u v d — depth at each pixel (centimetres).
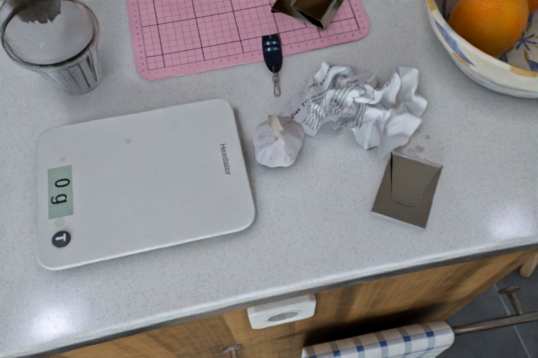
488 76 50.7
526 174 53.9
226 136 55.4
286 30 63.9
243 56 62.3
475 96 58.6
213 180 52.9
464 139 56.1
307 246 51.1
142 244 49.9
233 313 58.6
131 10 66.3
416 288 67.1
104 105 60.1
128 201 52.2
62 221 51.4
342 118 56.3
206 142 55.1
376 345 74.9
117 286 50.0
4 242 52.6
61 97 60.8
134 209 51.7
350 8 65.1
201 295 49.2
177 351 70.6
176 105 59.8
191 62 62.2
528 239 51.0
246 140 57.2
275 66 60.8
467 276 66.5
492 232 51.1
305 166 55.3
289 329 74.5
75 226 51.1
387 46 62.5
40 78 62.1
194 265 50.6
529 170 54.1
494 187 53.3
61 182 53.4
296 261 50.4
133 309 48.9
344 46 62.8
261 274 49.9
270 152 52.1
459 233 51.1
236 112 59.0
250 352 84.7
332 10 63.4
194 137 55.5
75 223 51.3
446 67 60.6
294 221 52.4
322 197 53.5
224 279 49.8
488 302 138.2
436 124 57.1
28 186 55.5
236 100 59.8
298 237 51.6
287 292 50.6
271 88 60.4
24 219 53.7
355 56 62.0
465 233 51.1
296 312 61.8
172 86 61.0
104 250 49.8
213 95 60.2
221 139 55.2
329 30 63.6
